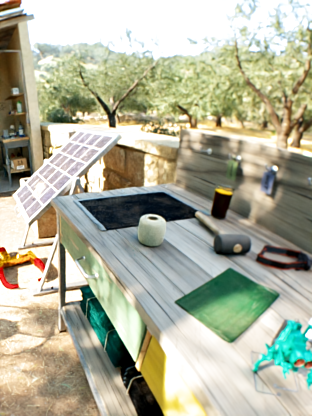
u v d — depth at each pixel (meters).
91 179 2.509
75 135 2.059
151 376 0.526
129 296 0.578
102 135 1.654
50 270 2.204
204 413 0.336
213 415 0.294
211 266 0.588
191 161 1.044
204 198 1.003
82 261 0.960
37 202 1.802
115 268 0.659
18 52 3.599
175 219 0.850
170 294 0.534
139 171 1.618
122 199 1.086
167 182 1.348
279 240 0.619
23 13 3.008
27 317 1.754
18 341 1.576
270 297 0.440
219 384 0.322
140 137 1.636
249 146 0.696
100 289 0.813
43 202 1.726
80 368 1.330
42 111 17.508
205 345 0.394
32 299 1.908
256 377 0.305
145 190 1.169
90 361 1.113
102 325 1.122
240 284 0.500
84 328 1.298
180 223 0.824
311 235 0.510
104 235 0.825
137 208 0.979
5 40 4.129
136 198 1.079
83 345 1.202
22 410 1.167
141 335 0.567
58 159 2.009
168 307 0.501
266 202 0.675
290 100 3.798
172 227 0.807
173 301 0.513
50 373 1.337
